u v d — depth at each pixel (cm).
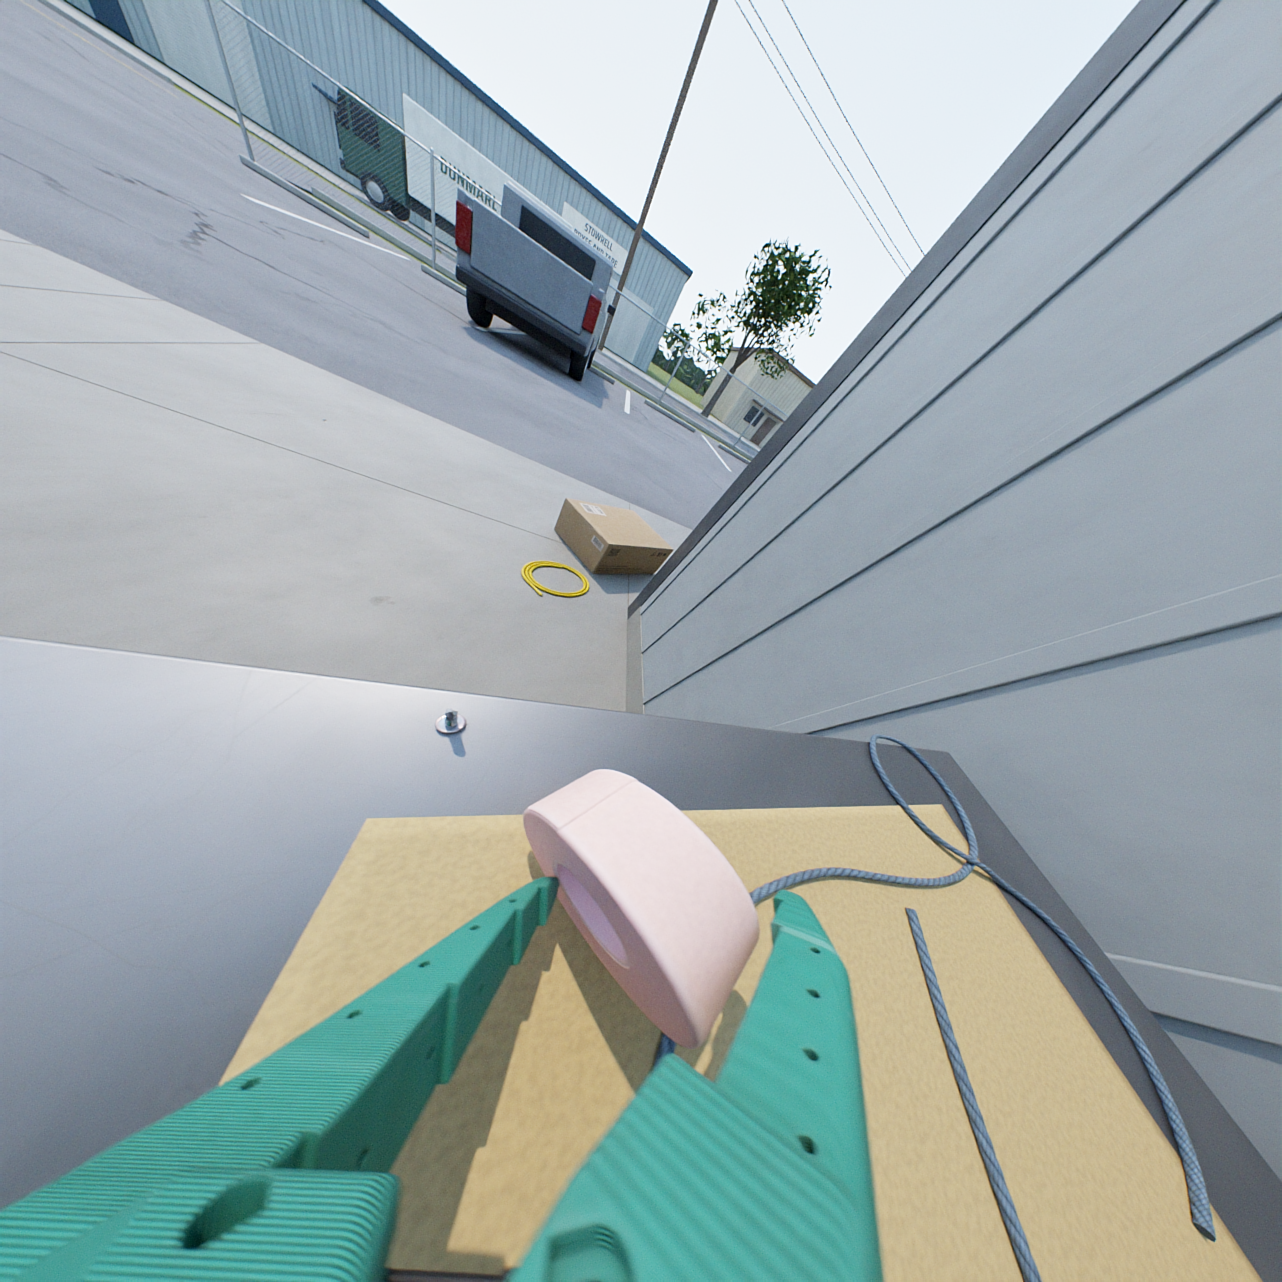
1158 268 33.1
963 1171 9.9
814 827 16.6
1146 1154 12.9
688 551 118.8
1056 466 34.9
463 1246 5.9
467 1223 6.1
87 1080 5.5
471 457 200.0
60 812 7.1
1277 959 18.6
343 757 9.9
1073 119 46.1
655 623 124.3
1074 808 26.4
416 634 101.6
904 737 38.7
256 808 8.4
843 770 21.2
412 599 109.8
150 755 8.2
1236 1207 13.2
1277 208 27.8
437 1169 6.3
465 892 9.1
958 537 41.0
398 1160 6.2
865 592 49.8
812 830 16.5
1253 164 29.8
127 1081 5.6
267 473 118.2
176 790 8.0
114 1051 5.7
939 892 17.6
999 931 17.6
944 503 43.3
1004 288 46.9
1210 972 20.0
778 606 66.2
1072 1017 15.9
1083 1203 10.8
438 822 9.9
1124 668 26.6
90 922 6.4
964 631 37.0
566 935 9.5
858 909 14.5
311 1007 6.8
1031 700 30.6
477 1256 5.9
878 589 48.1
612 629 148.2
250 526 100.8
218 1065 6.0
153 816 7.6
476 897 9.1
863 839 17.7
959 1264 8.6
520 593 136.4
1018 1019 14.5
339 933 7.6
